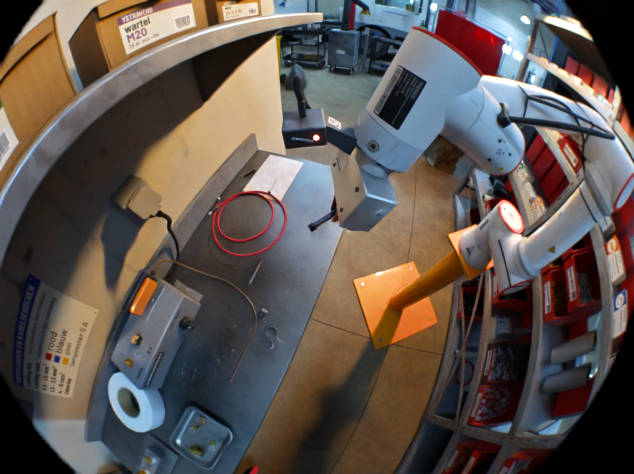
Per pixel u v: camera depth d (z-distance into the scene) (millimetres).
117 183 297
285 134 189
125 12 76
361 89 3128
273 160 696
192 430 254
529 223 638
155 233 432
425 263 1409
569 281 297
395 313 1213
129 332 305
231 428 275
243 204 594
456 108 134
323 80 3350
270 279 472
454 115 140
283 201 597
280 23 193
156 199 306
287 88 3021
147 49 132
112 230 309
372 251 1483
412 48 120
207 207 572
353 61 3284
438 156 1931
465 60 98
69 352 178
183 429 251
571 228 174
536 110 154
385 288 1313
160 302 351
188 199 516
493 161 167
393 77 147
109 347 286
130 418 204
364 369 1037
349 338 1155
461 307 1058
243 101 583
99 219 273
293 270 484
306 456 703
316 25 3042
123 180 309
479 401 479
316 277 473
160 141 367
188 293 444
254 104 643
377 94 171
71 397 128
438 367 979
